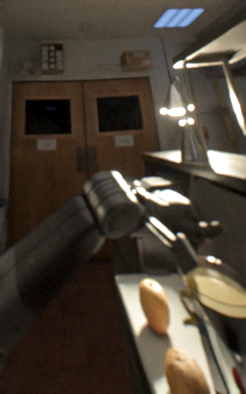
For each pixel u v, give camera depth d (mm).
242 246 559
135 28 3195
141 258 721
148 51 3114
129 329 1031
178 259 249
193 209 372
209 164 804
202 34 3337
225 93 3079
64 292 1858
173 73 3241
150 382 444
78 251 289
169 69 3272
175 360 431
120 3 2581
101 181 340
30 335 1559
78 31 3226
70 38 3440
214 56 1080
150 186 896
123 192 316
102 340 1518
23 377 1361
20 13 2720
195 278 413
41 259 286
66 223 309
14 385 1332
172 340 498
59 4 2562
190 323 369
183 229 342
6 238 2262
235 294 386
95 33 3310
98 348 1477
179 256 250
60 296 1825
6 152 2682
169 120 2906
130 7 2668
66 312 1694
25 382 1341
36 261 287
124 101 7869
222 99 3036
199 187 769
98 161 2676
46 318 1658
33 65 3113
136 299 583
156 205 356
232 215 608
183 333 511
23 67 3079
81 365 1400
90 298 1799
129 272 1111
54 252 286
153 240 741
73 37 3410
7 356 1459
